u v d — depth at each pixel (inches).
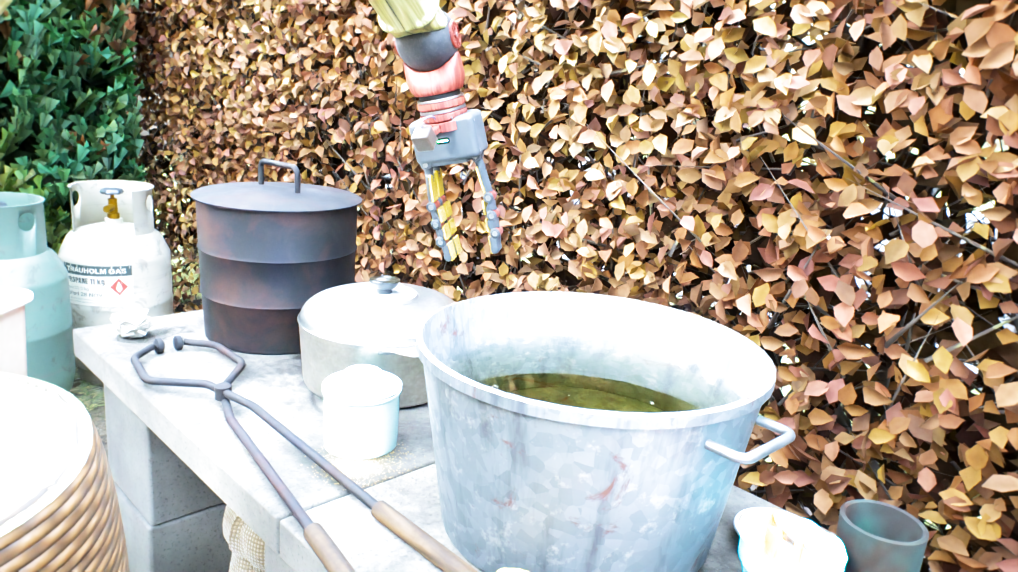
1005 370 37.26
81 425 22.06
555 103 57.48
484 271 66.24
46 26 97.00
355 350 43.91
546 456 27.94
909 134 40.21
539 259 61.49
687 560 31.33
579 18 62.10
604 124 64.32
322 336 44.43
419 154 41.58
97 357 51.14
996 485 38.17
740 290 48.81
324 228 51.71
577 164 71.03
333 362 44.59
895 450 43.02
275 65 82.98
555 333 41.20
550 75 57.20
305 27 81.12
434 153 41.35
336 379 40.77
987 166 36.79
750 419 30.16
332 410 39.50
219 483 38.81
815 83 43.72
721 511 32.32
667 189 51.06
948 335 48.65
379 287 47.25
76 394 91.27
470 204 72.42
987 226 38.01
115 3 103.56
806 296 44.84
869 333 51.74
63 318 83.13
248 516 36.73
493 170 64.75
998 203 48.43
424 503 36.41
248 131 88.03
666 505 29.00
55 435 21.28
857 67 43.30
